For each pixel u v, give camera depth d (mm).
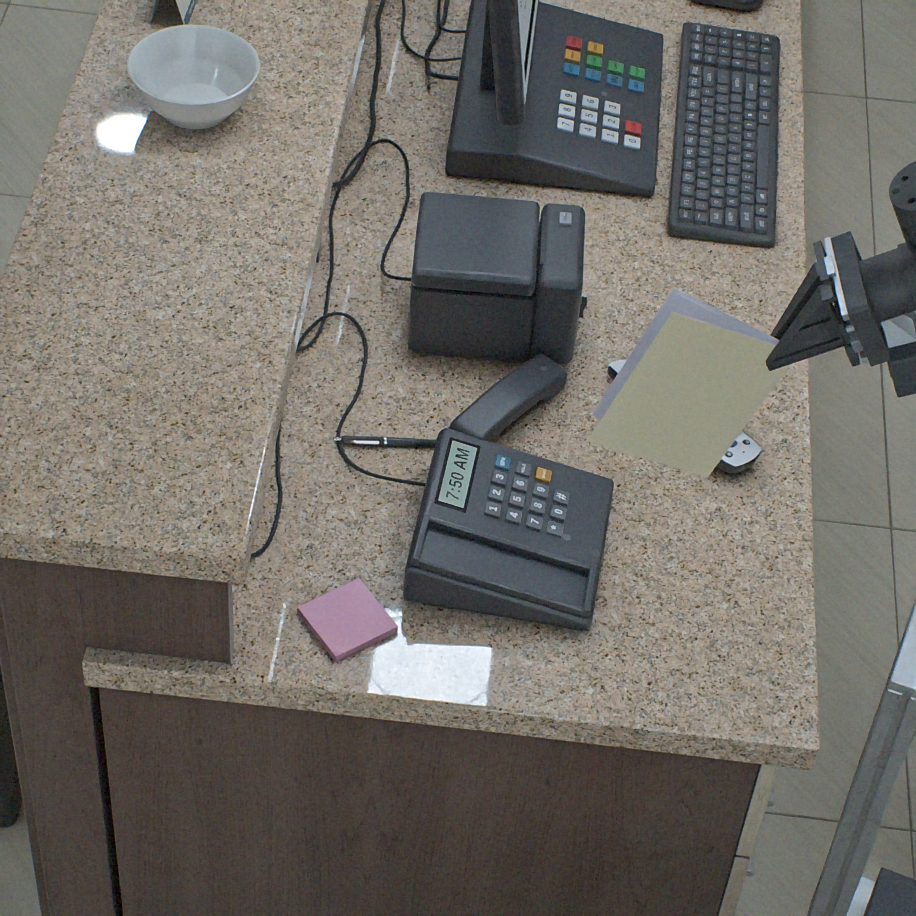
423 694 2079
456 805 2236
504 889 2349
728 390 1865
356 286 2489
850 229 4020
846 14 4513
